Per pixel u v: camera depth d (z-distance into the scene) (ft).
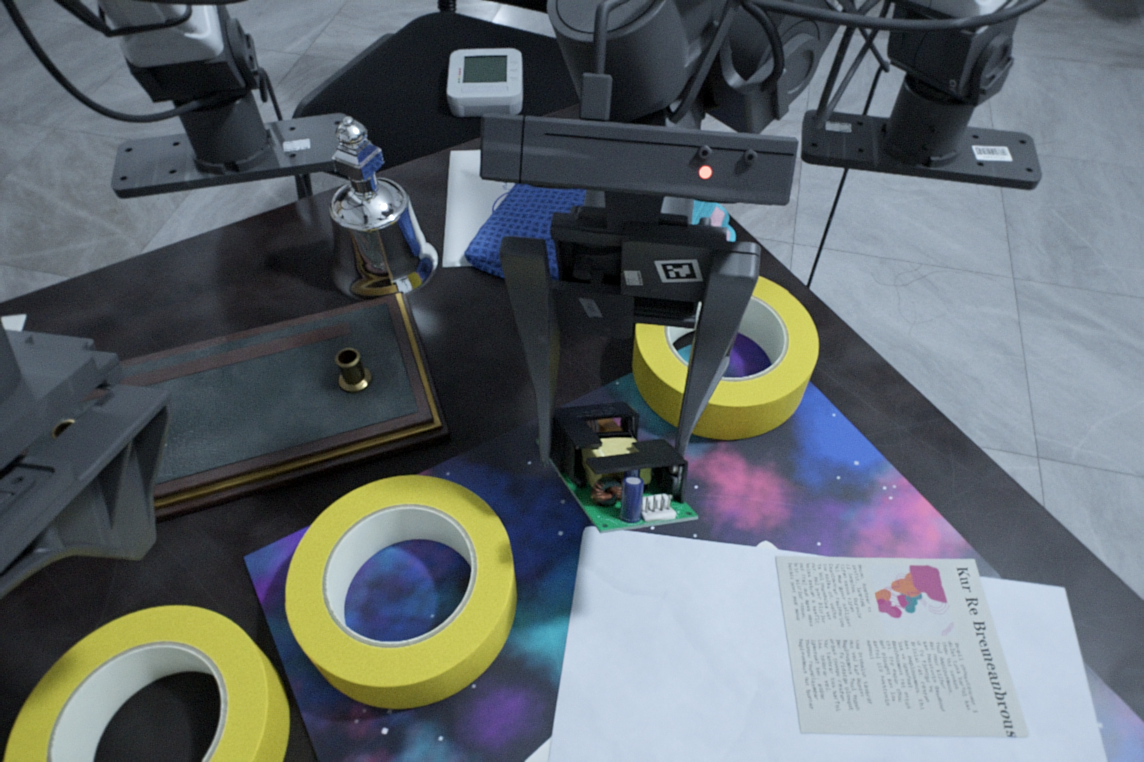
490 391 1.811
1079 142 6.417
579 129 1.027
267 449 1.646
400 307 1.912
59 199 6.006
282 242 2.113
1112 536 4.293
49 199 6.006
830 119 2.386
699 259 1.177
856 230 5.781
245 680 1.296
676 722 1.363
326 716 1.373
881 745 1.340
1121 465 4.566
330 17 7.628
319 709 1.380
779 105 1.388
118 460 0.909
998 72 1.989
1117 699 1.388
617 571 1.533
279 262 2.067
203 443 1.655
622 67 1.176
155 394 0.943
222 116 2.112
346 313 1.878
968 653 1.434
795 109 6.700
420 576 1.529
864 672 1.412
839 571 1.529
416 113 3.991
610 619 1.475
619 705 1.380
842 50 1.495
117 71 7.066
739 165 1.016
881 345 5.116
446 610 1.488
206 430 1.675
